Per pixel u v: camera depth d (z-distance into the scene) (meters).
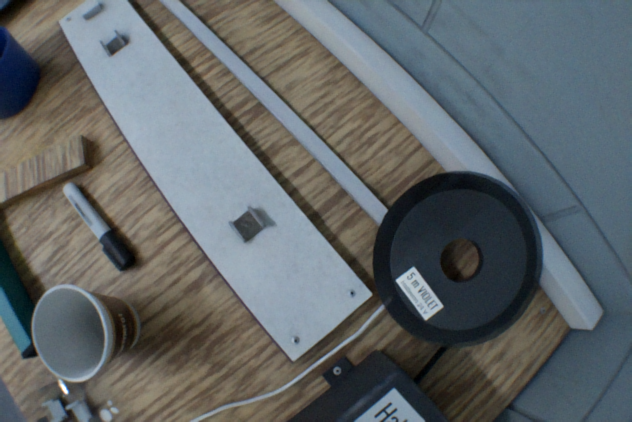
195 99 0.373
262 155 0.379
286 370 0.327
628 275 0.258
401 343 0.337
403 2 0.301
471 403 0.323
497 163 0.347
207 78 0.400
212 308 0.339
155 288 0.341
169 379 0.319
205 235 0.338
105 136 0.379
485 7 0.232
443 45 0.300
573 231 0.301
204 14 0.424
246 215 0.344
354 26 0.378
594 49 0.177
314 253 0.338
